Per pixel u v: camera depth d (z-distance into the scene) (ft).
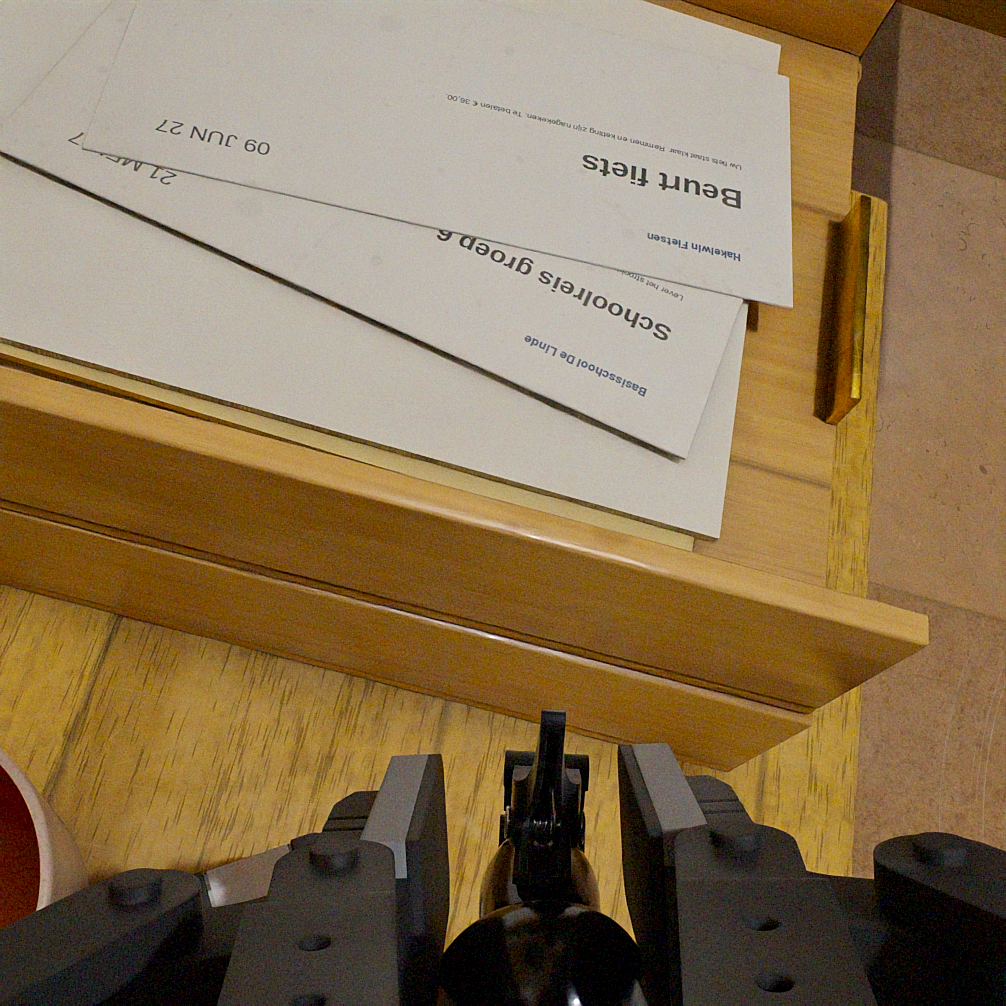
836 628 0.844
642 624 0.908
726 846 0.364
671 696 1.023
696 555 0.832
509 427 1.013
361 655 1.097
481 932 0.447
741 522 1.068
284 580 0.976
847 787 1.217
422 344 1.031
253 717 1.123
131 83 1.075
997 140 5.653
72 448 0.823
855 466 1.397
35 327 0.961
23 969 0.306
